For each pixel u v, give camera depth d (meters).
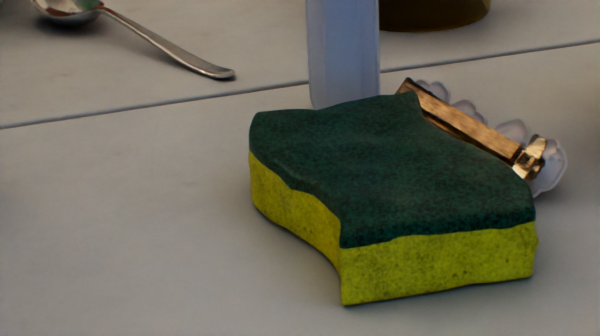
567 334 0.491
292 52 0.731
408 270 0.511
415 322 0.501
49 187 0.602
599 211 0.570
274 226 0.566
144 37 0.731
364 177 0.540
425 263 0.512
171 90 0.691
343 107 0.596
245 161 0.619
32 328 0.503
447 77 0.697
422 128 0.576
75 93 0.691
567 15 0.770
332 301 0.515
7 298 0.522
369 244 0.503
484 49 0.728
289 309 0.511
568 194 0.584
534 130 0.640
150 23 0.775
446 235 0.509
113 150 0.632
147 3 0.805
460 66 0.709
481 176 0.537
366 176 0.540
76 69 0.719
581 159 0.612
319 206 0.536
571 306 0.507
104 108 0.674
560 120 0.649
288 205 0.553
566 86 0.683
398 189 0.529
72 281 0.532
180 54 0.719
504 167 0.543
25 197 0.594
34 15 0.793
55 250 0.553
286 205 0.554
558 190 0.587
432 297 0.515
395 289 0.512
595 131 0.637
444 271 0.514
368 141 0.567
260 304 0.514
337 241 0.524
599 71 0.699
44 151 0.633
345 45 0.627
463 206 0.516
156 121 0.659
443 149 0.557
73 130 0.652
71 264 0.543
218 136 0.643
